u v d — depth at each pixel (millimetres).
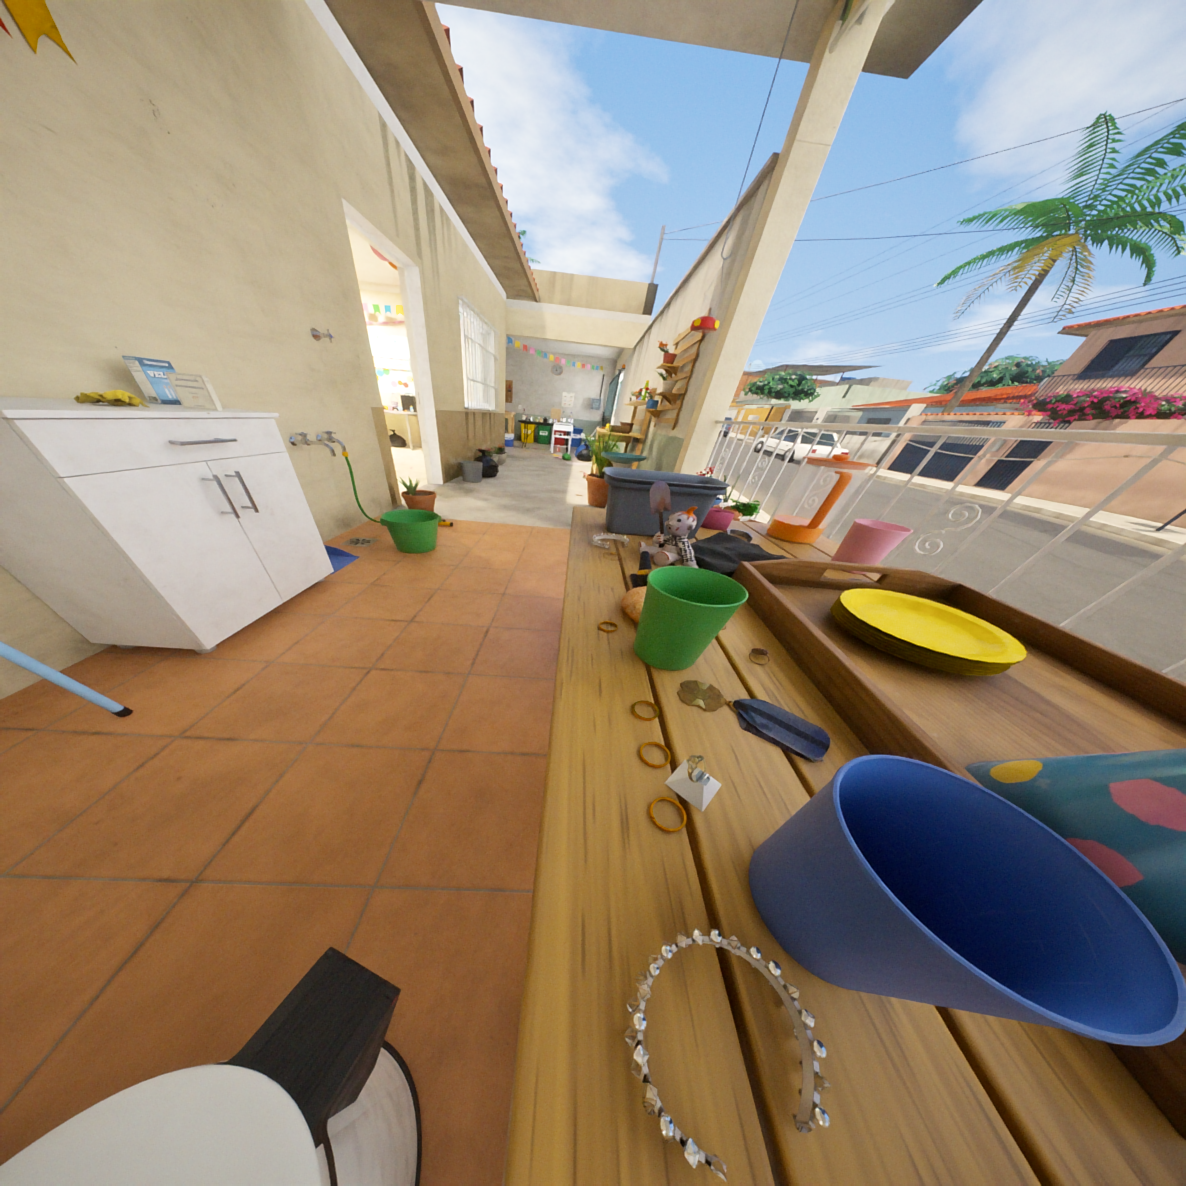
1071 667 360
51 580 883
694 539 675
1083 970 98
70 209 885
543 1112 107
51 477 704
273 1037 267
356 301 1976
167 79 1034
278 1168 218
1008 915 120
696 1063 118
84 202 907
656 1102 103
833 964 124
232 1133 226
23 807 677
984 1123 113
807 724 258
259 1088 243
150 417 826
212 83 1147
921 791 141
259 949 536
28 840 631
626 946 143
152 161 1027
